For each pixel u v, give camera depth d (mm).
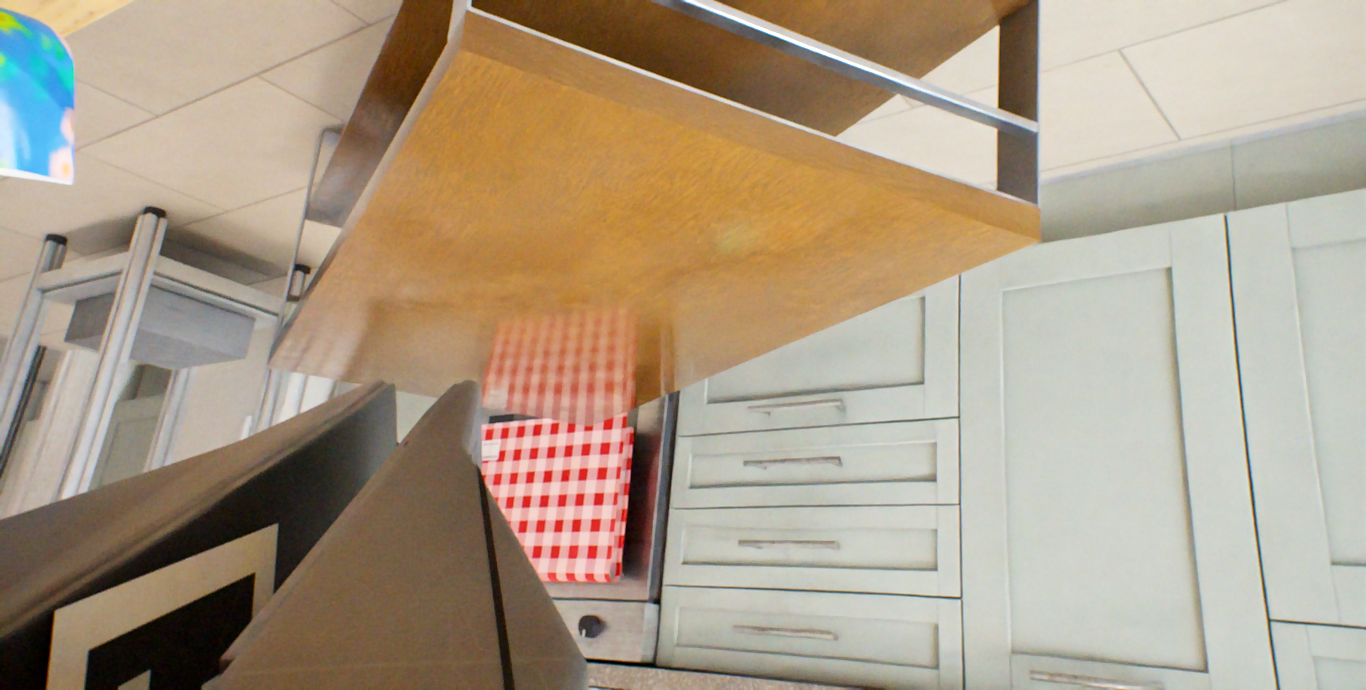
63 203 2442
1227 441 1534
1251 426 1523
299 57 1741
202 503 93
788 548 1912
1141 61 1549
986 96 1659
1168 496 1564
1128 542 1576
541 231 1168
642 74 909
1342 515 1442
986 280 1829
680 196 1049
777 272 1220
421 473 98
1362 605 1397
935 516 1753
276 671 64
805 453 1951
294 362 1812
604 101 888
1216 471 1531
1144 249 1686
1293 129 1680
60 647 75
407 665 64
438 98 912
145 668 85
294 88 1838
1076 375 1694
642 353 1583
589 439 2140
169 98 1922
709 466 2078
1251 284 1580
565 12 1262
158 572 85
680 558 2042
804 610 1846
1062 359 1715
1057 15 1461
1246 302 1577
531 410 2009
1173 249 1660
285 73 1794
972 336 1812
